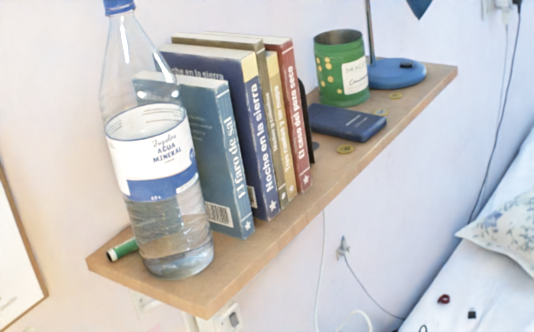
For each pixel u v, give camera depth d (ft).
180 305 2.416
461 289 5.269
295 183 2.905
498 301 5.067
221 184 2.602
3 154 2.354
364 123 3.329
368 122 3.333
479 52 6.324
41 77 2.450
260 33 3.524
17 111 2.381
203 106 2.469
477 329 4.837
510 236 5.352
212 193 2.656
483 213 6.201
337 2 4.098
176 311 3.291
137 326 3.072
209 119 2.481
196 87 2.446
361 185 4.703
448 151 5.995
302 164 2.892
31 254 2.362
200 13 3.127
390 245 5.263
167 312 3.236
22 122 2.407
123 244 2.665
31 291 2.375
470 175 6.603
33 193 2.494
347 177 3.043
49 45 2.457
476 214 6.965
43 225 2.553
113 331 2.945
